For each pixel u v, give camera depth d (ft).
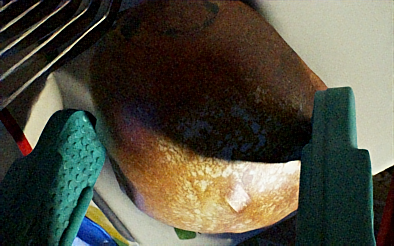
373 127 0.513
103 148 0.554
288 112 0.421
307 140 0.434
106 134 0.473
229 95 0.405
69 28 0.426
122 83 0.438
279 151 0.426
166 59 0.416
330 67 0.484
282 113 0.417
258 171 0.433
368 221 0.290
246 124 0.412
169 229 1.040
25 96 0.597
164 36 0.427
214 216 0.461
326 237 0.290
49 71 0.386
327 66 0.485
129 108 0.434
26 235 0.418
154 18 0.448
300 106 0.437
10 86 0.570
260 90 0.411
